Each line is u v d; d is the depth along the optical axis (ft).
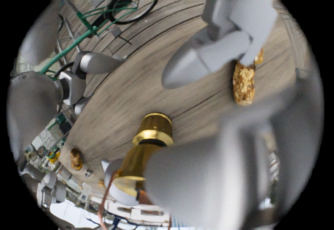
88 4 1.382
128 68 0.438
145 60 0.423
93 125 0.591
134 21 2.151
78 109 1.097
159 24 2.313
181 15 2.131
